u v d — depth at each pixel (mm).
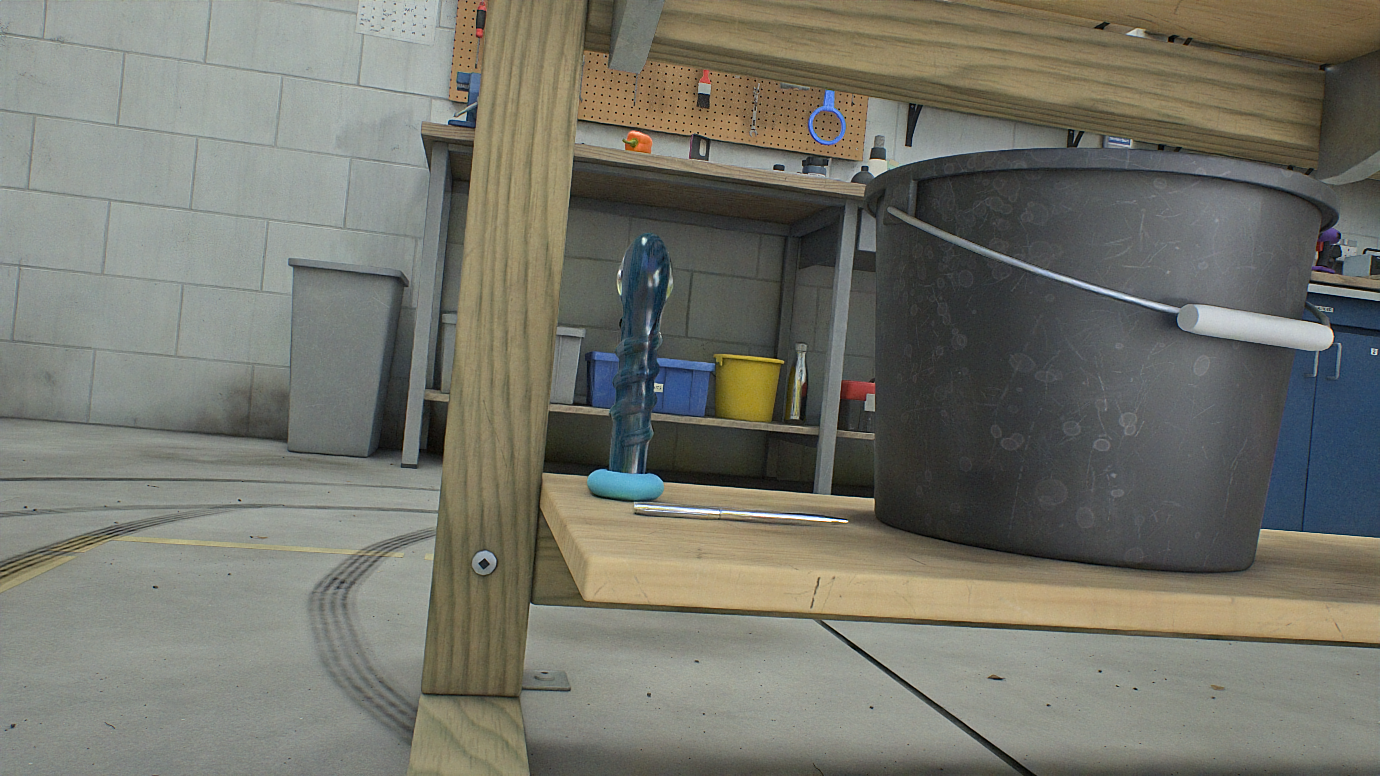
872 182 673
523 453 734
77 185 3094
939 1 799
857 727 891
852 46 785
